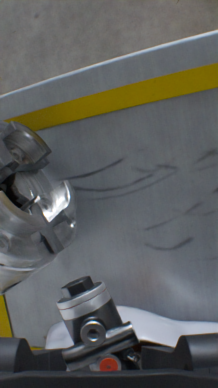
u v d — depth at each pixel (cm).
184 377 6.7
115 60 23.0
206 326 20.5
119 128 23.5
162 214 23.0
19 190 22.8
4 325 29.7
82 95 24.3
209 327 20.4
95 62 120.9
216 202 21.5
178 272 23.0
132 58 22.5
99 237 25.0
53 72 128.1
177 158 22.1
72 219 24.2
